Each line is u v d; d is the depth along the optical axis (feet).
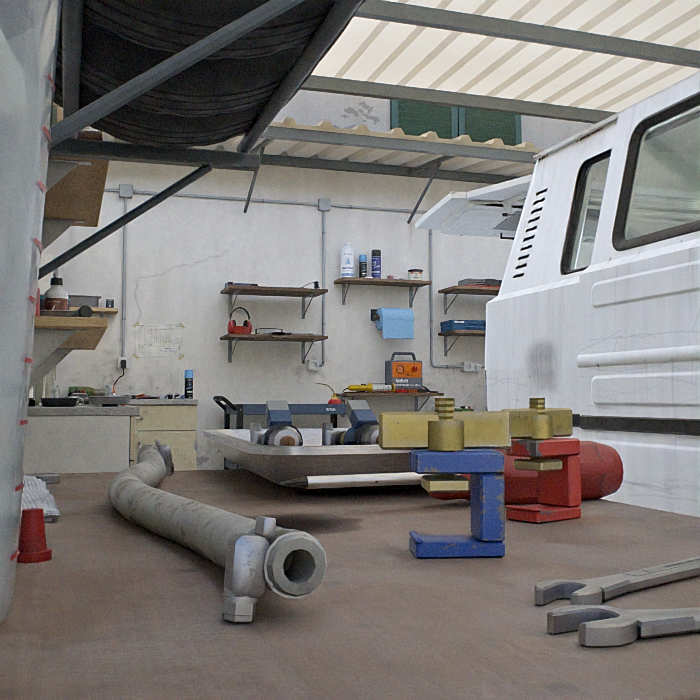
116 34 4.235
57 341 6.170
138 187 17.588
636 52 14.815
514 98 18.174
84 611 0.681
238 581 0.641
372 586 0.776
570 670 0.533
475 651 0.575
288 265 18.491
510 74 16.533
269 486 1.651
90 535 1.059
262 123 5.147
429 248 19.540
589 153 10.088
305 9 3.695
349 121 19.103
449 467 0.913
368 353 18.949
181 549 0.964
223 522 0.815
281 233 18.480
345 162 18.881
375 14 13.316
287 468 1.407
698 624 0.610
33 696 0.484
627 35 14.681
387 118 19.392
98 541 1.015
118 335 17.310
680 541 1.006
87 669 0.535
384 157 18.792
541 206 10.906
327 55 15.618
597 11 13.764
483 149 16.673
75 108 4.866
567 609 0.625
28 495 1.298
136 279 17.479
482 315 19.866
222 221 18.095
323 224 18.714
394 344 19.151
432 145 16.338
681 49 15.125
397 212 19.343
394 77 16.709
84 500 1.419
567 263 10.064
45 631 0.621
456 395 19.554
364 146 15.968
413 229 19.443
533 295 10.309
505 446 0.940
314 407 16.854
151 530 1.054
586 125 21.034
